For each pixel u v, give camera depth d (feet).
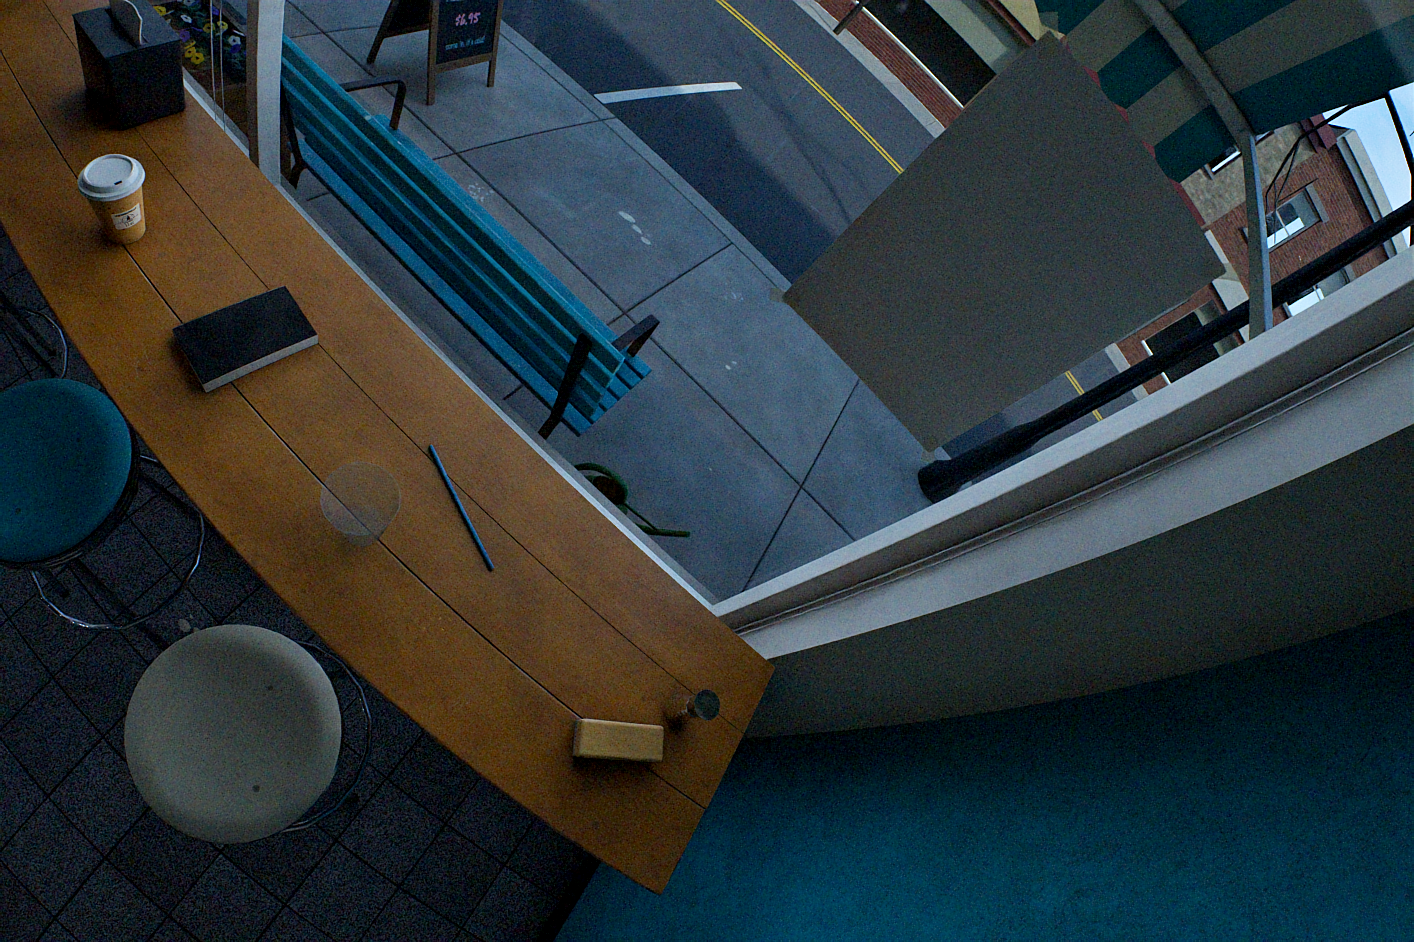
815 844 2.755
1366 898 0.794
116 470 2.117
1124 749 1.817
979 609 2.146
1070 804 1.834
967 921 1.772
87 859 2.270
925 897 2.003
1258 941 0.962
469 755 1.974
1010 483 2.225
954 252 1.781
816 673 3.056
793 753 3.592
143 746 1.756
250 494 1.859
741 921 2.653
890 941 1.942
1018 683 2.321
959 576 2.319
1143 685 1.947
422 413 2.463
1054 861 1.702
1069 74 1.262
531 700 2.218
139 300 1.783
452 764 4.267
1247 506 1.332
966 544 2.454
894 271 1.930
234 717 2.071
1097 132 1.325
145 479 2.548
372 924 3.315
